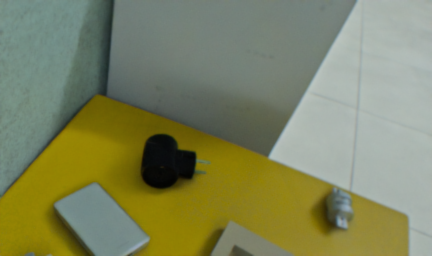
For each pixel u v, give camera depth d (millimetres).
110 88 628
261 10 405
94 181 476
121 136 526
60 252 415
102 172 485
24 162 527
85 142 521
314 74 420
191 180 471
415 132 1261
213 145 509
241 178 470
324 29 379
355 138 1250
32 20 391
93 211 428
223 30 448
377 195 1083
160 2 468
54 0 409
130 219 419
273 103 479
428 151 1197
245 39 440
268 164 483
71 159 502
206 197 453
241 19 425
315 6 369
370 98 1396
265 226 423
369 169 1153
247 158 491
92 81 609
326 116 1328
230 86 499
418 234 986
